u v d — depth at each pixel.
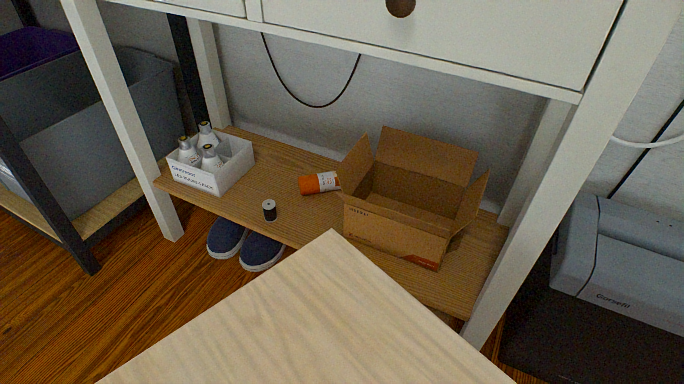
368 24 0.396
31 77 0.975
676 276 0.535
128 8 1.023
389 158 0.785
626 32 0.298
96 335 0.816
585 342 0.643
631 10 0.287
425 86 0.770
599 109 0.343
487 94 0.721
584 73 0.331
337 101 0.895
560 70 0.339
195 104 1.075
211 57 0.919
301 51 0.855
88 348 0.793
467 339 0.667
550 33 0.324
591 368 0.676
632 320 0.567
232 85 1.023
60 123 0.782
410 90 0.791
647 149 0.630
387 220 0.678
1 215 1.072
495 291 0.558
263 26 0.460
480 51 0.361
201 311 0.871
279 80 0.937
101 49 0.665
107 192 0.965
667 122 0.591
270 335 0.286
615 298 0.550
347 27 0.409
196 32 0.869
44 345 0.792
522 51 0.344
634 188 0.697
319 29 0.426
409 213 0.818
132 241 1.018
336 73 0.848
